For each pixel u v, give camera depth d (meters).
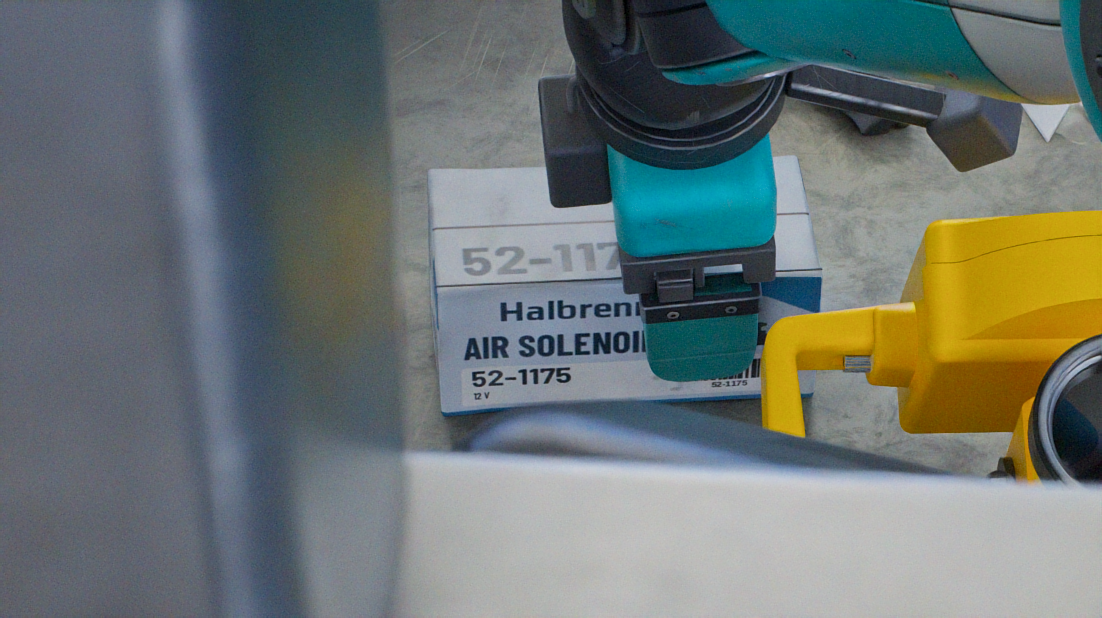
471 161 1.156
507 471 0.174
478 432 0.359
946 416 0.963
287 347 0.122
